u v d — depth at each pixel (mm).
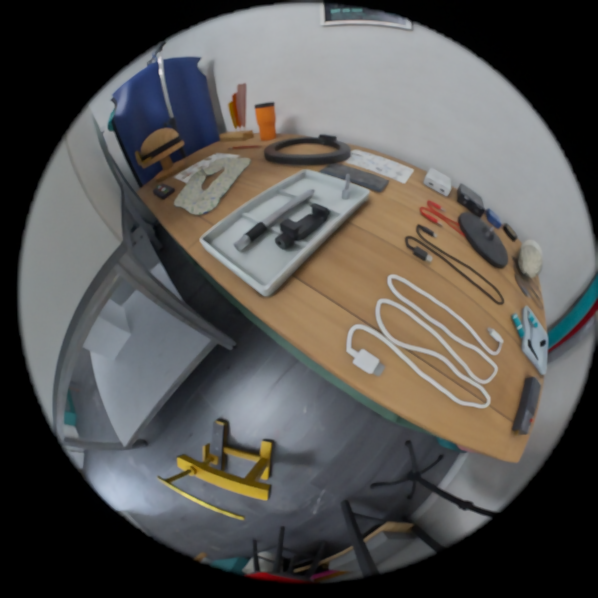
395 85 238
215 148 582
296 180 328
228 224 263
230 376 843
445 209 309
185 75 239
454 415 129
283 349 918
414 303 201
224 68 322
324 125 511
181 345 685
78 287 149
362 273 222
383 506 421
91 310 208
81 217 108
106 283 228
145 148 315
